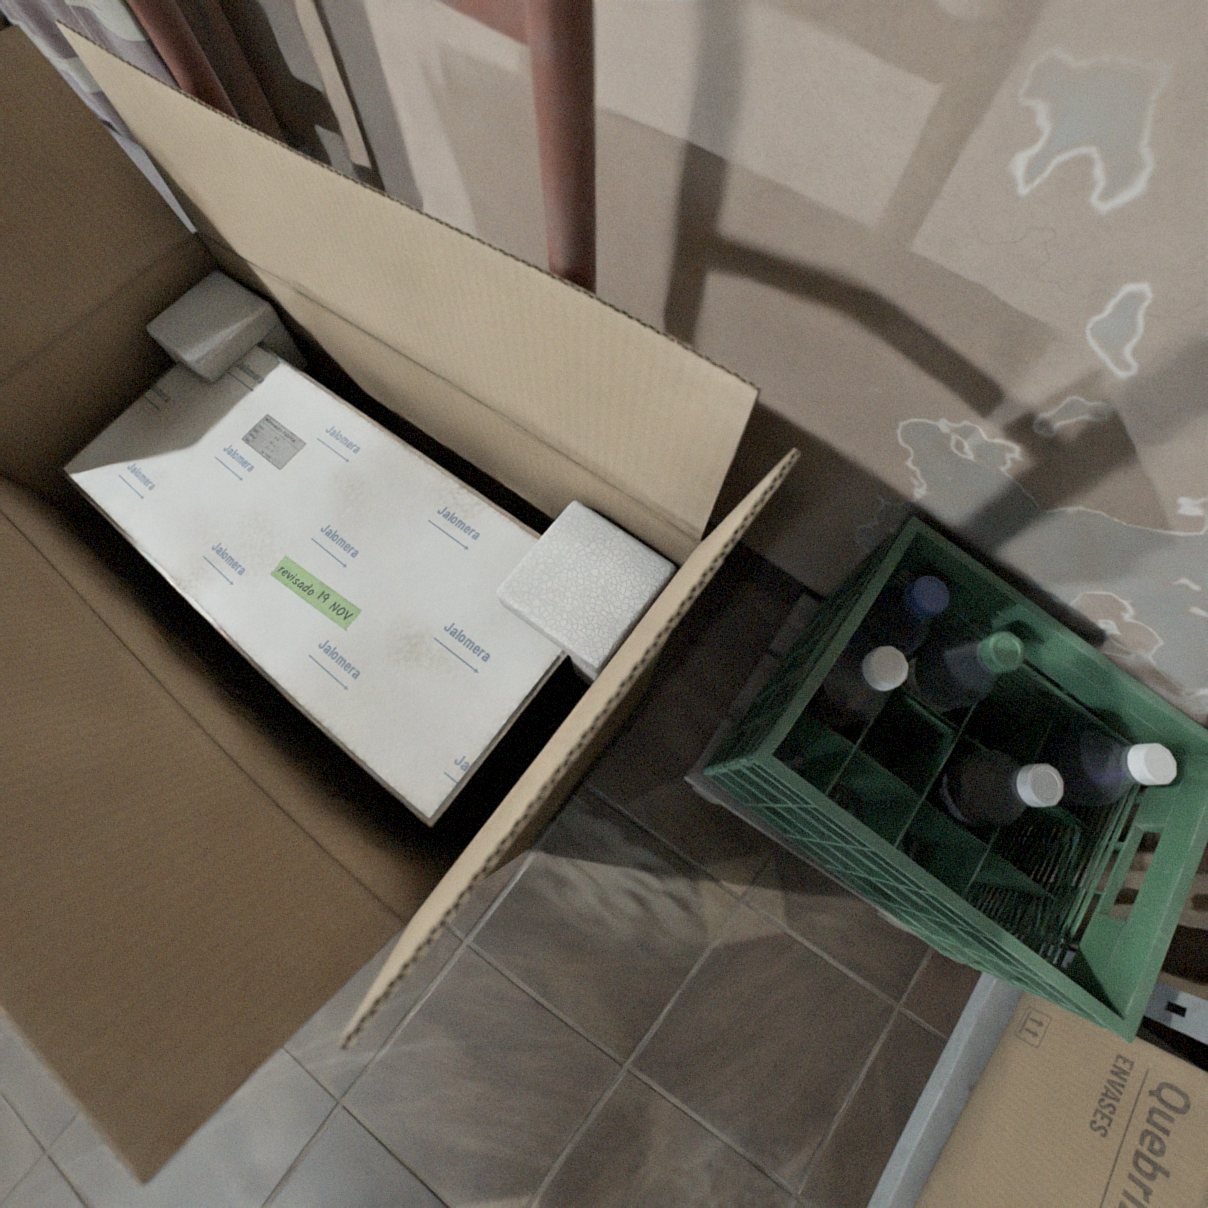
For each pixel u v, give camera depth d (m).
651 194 0.487
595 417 0.348
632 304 0.624
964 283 0.382
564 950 0.802
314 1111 0.722
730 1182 0.701
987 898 0.663
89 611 0.365
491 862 0.194
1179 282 0.301
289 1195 0.689
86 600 0.376
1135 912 0.471
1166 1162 0.453
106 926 0.221
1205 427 0.349
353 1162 0.703
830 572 0.811
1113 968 0.456
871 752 0.757
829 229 0.415
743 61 0.350
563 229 0.256
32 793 0.248
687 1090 0.739
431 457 0.614
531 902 0.824
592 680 0.456
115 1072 0.186
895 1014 0.772
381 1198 0.690
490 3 0.195
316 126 0.679
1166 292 0.308
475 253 0.289
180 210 0.661
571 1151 0.712
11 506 0.422
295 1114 0.720
